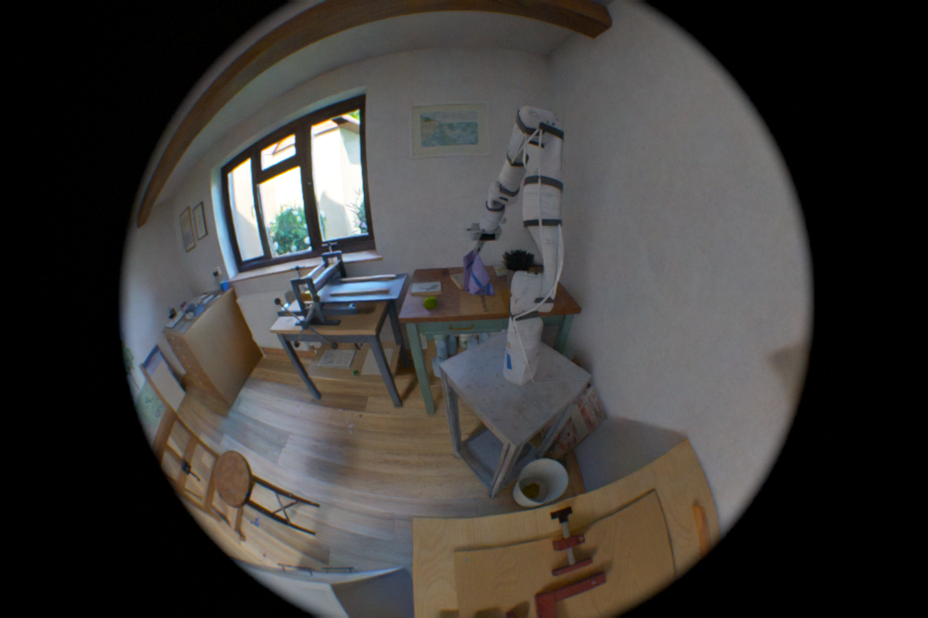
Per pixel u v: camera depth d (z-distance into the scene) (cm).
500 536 23.6
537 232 46.7
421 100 91.6
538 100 92.7
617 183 64.0
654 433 45.9
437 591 12.5
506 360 63.6
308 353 179.5
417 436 126.1
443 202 126.3
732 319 23.5
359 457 107.5
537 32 47.5
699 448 25.0
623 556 11.6
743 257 18.9
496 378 66.6
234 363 127.4
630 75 30.9
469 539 23.4
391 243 136.9
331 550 45.8
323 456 102.1
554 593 8.9
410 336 106.2
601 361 85.9
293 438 107.1
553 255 46.8
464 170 117.0
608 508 23.8
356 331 106.3
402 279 127.7
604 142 63.4
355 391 154.5
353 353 154.4
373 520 72.2
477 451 96.0
